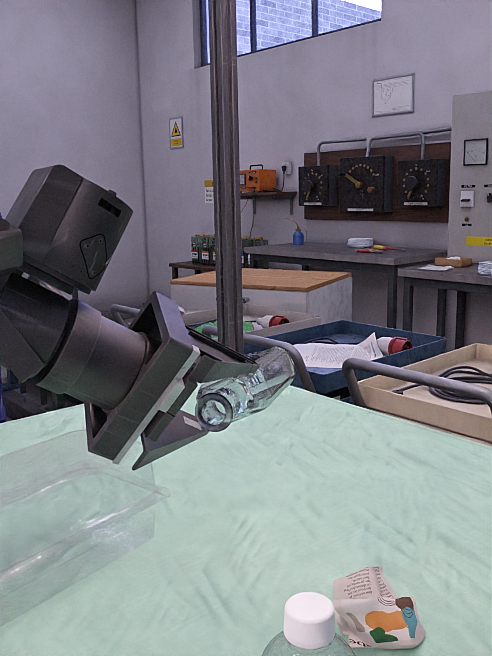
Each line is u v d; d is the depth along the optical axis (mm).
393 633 525
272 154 4956
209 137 5499
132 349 413
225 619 565
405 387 1456
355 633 534
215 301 3172
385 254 3721
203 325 2155
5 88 5349
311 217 4716
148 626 557
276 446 957
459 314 3858
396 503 772
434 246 4000
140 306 6541
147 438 423
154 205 6280
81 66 5771
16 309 372
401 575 625
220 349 484
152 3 5839
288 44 4666
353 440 973
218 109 1258
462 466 871
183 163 5829
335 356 1789
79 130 5845
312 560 655
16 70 5389
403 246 4174
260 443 969
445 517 735
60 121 5712
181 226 5992
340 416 1079
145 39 6001
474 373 1630
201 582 621
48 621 565
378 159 4060
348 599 541
